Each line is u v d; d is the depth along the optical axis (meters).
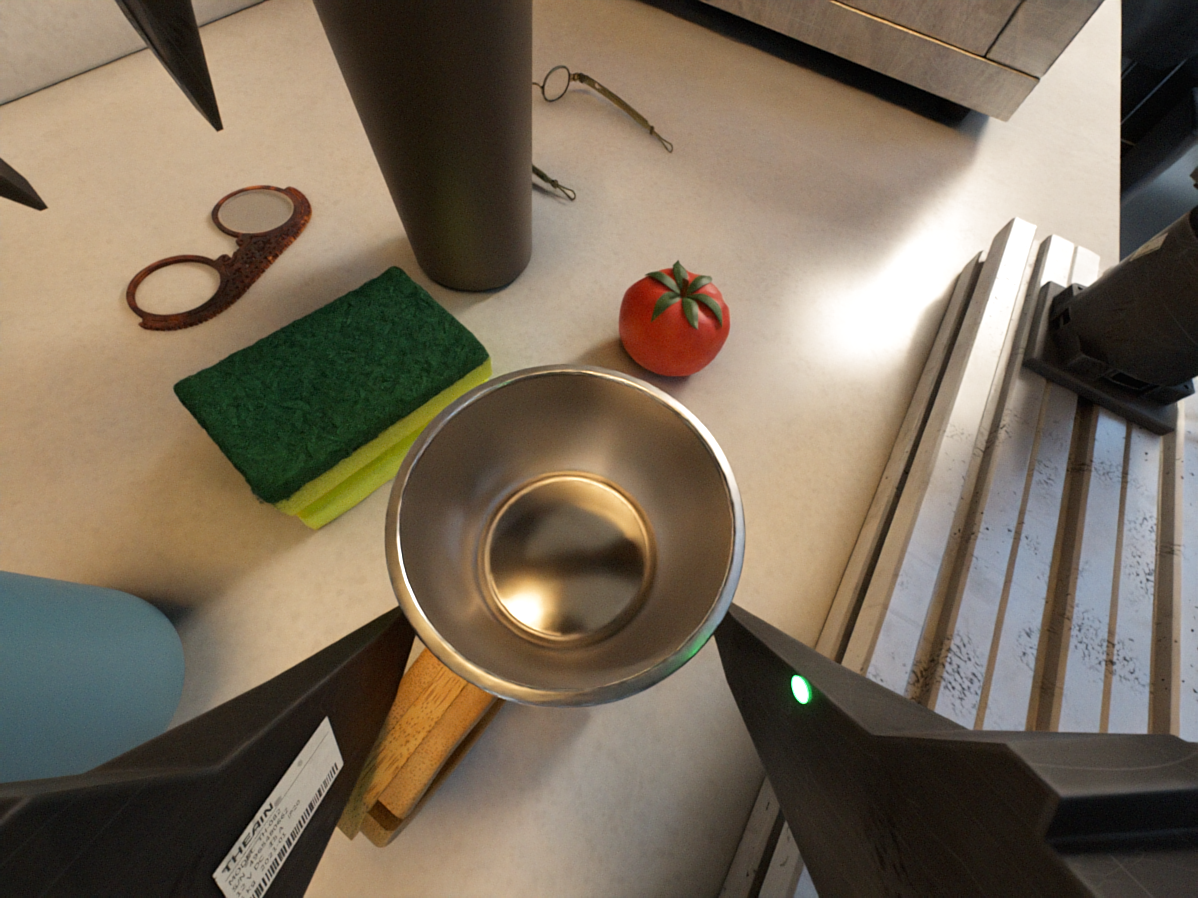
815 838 0.081
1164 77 1.375
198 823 0.057
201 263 0.244
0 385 0.203
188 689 0.162
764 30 0.446
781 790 0.091
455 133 0.177
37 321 0.219
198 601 0.175
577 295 0.266
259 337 0.229
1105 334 0.205
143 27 0.082
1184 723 0.157
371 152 0.300
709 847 0.159
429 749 0.101
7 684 0.103
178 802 0.054
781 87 0.400
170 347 0.221
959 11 0.342
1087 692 0.158
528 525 0.149
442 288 0.256
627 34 0.410
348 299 0.192
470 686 0.107
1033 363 0.220
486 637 0.126
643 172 0.324
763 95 0.391
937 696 0.151
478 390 0.119
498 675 0.091
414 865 0.148
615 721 0.173
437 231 0.218
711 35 0.428
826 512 0.222
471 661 0.091
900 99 0.416
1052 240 0.274
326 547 0.188
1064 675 0.159
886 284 0.301
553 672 0.120
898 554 0.174
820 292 0.290
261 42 0.340
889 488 0.216
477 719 0.108
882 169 0.361
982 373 0.219
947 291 0.305
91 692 0.121
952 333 0.264
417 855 0.150
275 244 0.253
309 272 0.250
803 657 0.090
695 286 0.220
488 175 0.198
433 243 0.226
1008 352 0.238
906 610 0.163
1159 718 0.161
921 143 0.386
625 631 0.140
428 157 0.185
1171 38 1.161
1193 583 0.181
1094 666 0.162
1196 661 0.167
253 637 0.171
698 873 0.156
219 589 0.177
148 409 0.206
